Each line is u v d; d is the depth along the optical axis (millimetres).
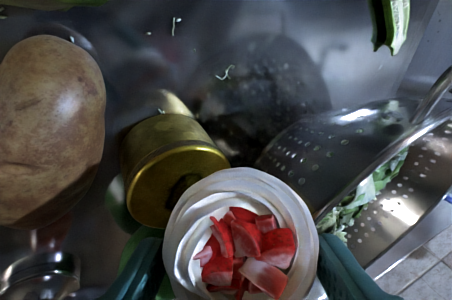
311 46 202
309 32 193
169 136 146
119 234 222
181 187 152
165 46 147
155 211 154
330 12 192
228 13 154
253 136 232
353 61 239
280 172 172
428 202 286
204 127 197
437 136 243
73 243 202
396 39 232
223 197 88
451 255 446
